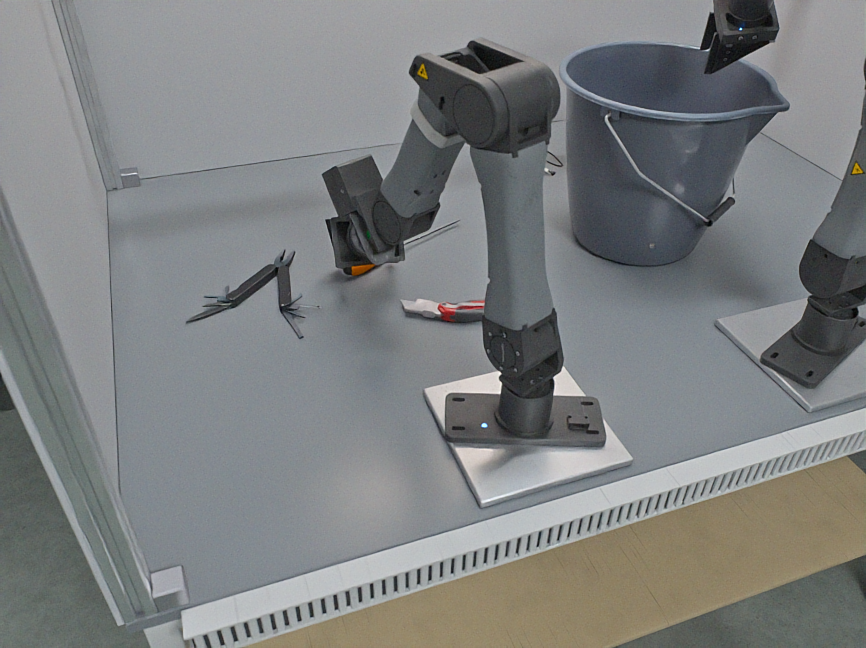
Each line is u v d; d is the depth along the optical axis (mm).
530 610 1254
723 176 1067
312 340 1024
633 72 1219
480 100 663
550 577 1304
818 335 973
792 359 973
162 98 1317
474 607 1257
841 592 1543
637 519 848
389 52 1409
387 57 1413
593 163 1082
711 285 1142
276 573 738
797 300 1094
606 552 1346
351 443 875
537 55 1519
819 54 1415
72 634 1448
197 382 954
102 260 1091
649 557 1339
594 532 832
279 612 715
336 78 1403
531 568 1317
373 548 762
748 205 1342
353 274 1137
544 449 856
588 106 1040
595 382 965
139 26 1237
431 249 1211
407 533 777
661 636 1461
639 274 1163
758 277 1161
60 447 549
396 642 1206
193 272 1150
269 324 1051
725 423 910
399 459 857
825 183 1414
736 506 1431
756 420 914
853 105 1367
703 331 1052
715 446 879
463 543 772
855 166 864
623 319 1071
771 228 1279
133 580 661
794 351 986
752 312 1069
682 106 1226
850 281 928
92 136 1285
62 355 526
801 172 1449
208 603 714
